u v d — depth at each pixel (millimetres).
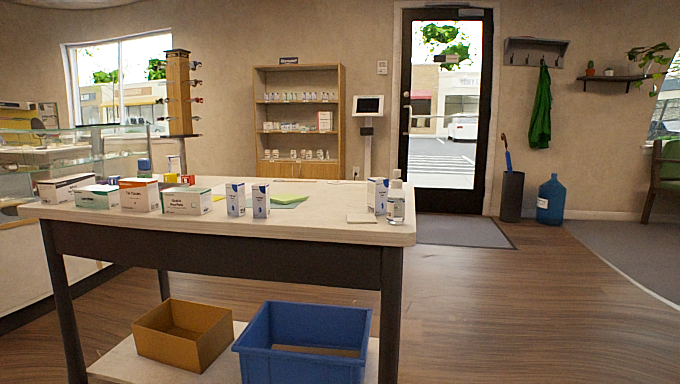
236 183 746
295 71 3746
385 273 696
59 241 870
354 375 905
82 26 4165
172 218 737
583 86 3226
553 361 1365
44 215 817
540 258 2494
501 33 3294
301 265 737
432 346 1531
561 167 3424
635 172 3271
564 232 3070
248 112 3952
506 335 1587
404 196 952
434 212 3780
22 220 1549
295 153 3716
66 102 4437
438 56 3463
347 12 3539
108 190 803
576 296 1902
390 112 3651
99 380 1247
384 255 691
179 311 1253
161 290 1381
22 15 4289
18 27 4337
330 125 3587
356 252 708
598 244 2725
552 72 3266
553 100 3318
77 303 1803
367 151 3587
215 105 4012
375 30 3522
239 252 760
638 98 3143
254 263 758
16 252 1542
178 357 1038
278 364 936
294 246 732
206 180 1208
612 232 3019
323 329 1167
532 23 3211
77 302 1814
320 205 850
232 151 4082
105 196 801
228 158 4110
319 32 3632
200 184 1132
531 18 3203
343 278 724
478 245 2771
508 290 2030
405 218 737
